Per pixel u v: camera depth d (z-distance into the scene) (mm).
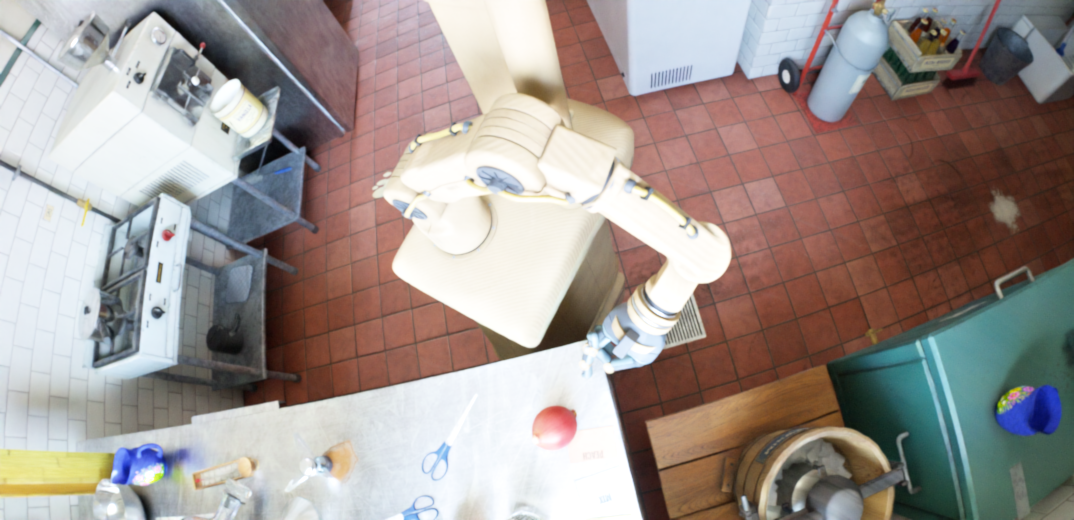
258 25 1342
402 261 679
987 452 551
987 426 566
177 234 1187
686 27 1516
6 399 636
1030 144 1503
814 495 650
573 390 683
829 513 606
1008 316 617
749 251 1609
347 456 702
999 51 1483
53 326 866
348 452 704
